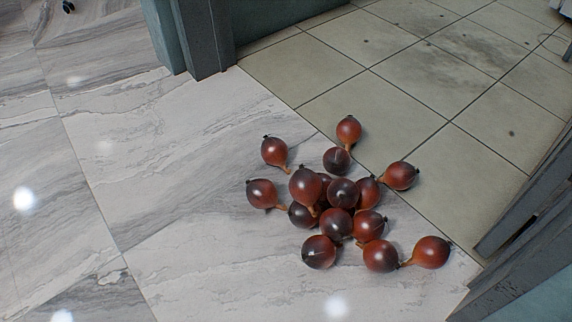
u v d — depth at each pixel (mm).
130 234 738
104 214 772
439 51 1194
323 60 1156
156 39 1068
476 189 797
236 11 1109
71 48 1279
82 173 854
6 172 861
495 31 1304
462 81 1077
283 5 1221
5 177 849
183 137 931
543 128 931
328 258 639
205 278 672
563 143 457
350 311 624
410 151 882
